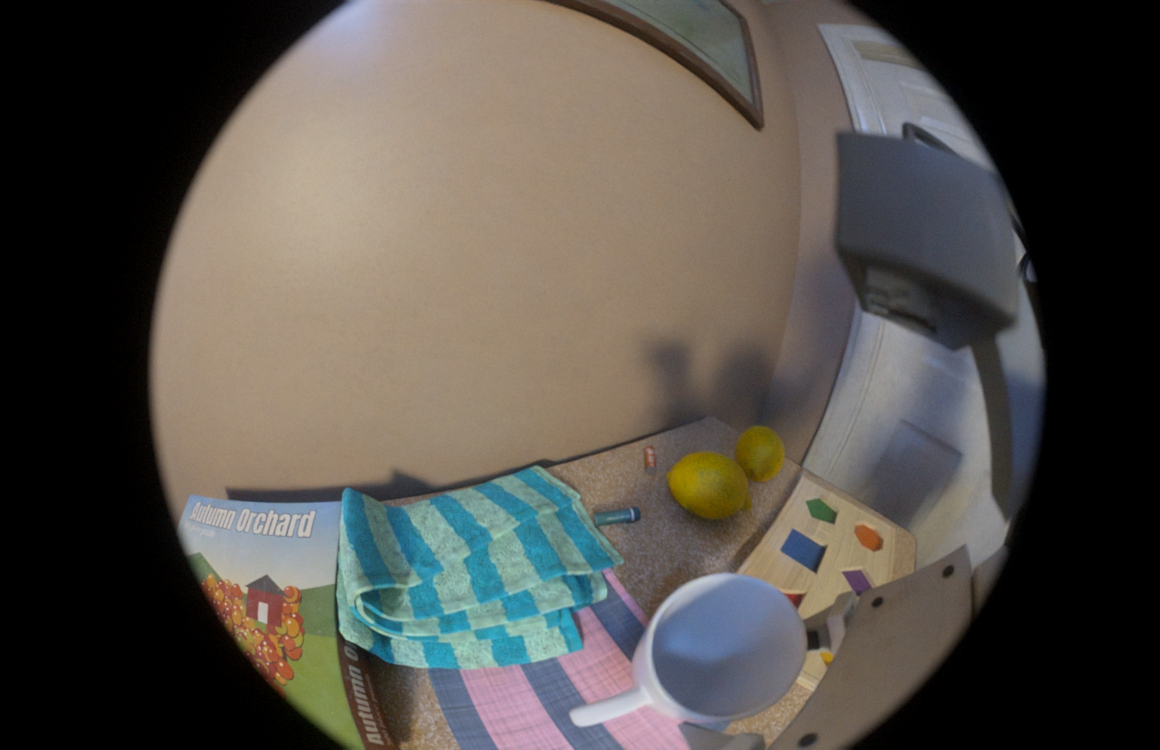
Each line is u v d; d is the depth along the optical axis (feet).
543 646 0.410
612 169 0.878
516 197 0.754
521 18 0.371
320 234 0.447
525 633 0.423
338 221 0.470
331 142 0.327
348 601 0.251
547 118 0.673
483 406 0.957
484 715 0.215
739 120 1.094
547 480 0.977
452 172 0.613
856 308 1.566
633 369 1.300
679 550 0.755
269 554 0.214
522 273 0.868
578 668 0.382
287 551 0.265
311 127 0.239
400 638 0.298
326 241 0.469
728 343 1.703
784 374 2.319
